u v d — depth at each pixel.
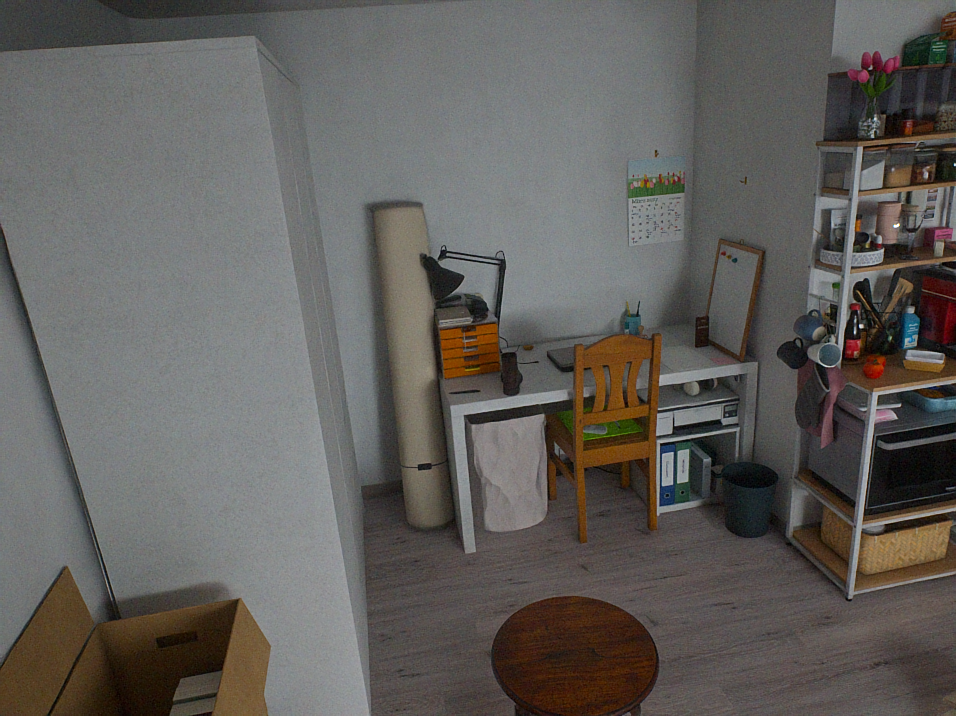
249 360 1.653
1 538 1.373
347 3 2.795
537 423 3.053
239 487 1.750
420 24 2.963
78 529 1.707
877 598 2.570
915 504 2.477
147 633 1.698
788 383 2.834
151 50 1.417
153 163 1.483
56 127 1.429
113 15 2.530
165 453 1.687
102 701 1.636
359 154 3.083
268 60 1.713
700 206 3.362
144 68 1.424
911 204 2.483
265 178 1.533
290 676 1.956
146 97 1.441
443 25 2.980
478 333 3.050
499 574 2.889
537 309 3.466
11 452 1.451
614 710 1.634
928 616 2.462
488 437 3.034
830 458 2.606
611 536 3.083
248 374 1.664
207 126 1.479
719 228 3.212
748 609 2.570
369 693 2.181
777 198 2.741
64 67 1.398
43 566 1.518
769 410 3.001
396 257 3.016
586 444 2.980
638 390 3.265
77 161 1.455
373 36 2.944
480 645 2.506
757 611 2.556
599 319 3.545
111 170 1.472
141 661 1.719
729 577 2.752
